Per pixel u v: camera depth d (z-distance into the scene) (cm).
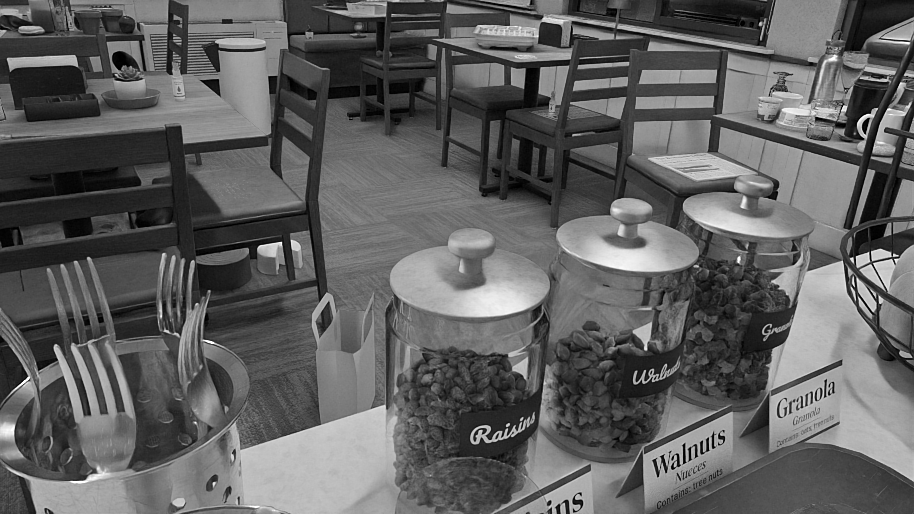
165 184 138.4
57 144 123.9
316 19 562.7
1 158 120.6
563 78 438.5
